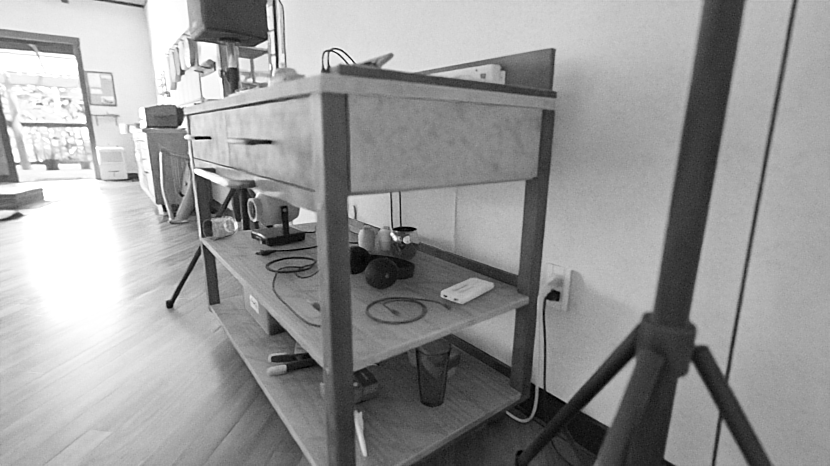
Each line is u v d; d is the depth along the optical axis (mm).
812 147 636
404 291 1000
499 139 804
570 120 955
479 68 983
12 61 7433
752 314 727
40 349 1463
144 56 6578
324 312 654
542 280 1081
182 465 964
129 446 1019
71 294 1958
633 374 475
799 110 642
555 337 1073
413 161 684
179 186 4037
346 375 680
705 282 779
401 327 814
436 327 816
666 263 471
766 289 706
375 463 809
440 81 681
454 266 1195
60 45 5953
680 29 755
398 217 1578
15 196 4057
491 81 819
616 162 883
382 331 796
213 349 1482
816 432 678
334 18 1758
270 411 1157
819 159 631
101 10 6144
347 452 715
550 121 888
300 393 1024
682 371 479
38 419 1108
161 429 1079
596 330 976
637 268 879
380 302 933
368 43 1577
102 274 2237
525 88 816
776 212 681
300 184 668
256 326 1375
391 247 1246
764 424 735
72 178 6644
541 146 890
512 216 1132
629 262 891
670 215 464
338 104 577
